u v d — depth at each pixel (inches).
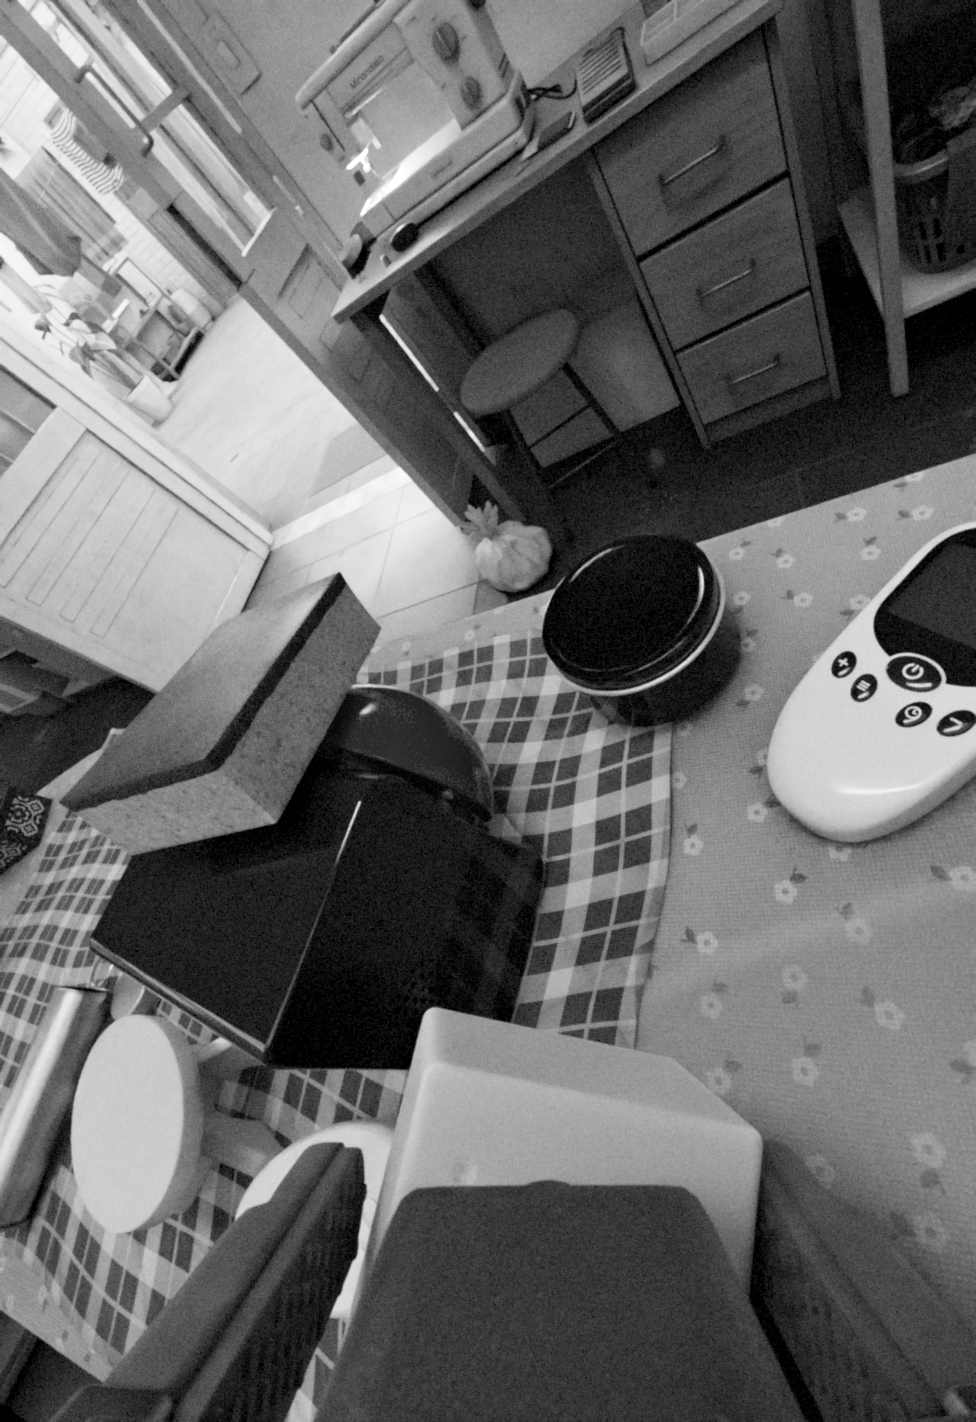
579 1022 8.86
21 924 19.55
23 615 77.12
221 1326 2.66
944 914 7.26
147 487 92.33
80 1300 11.19
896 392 51.92
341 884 6.78
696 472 61.48
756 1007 7.82
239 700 7.07
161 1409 2.22
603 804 10.37
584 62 41.07
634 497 64.63
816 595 10.21
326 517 104.05
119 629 87.00
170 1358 2.47
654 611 9.56
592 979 9.06
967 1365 2.35
